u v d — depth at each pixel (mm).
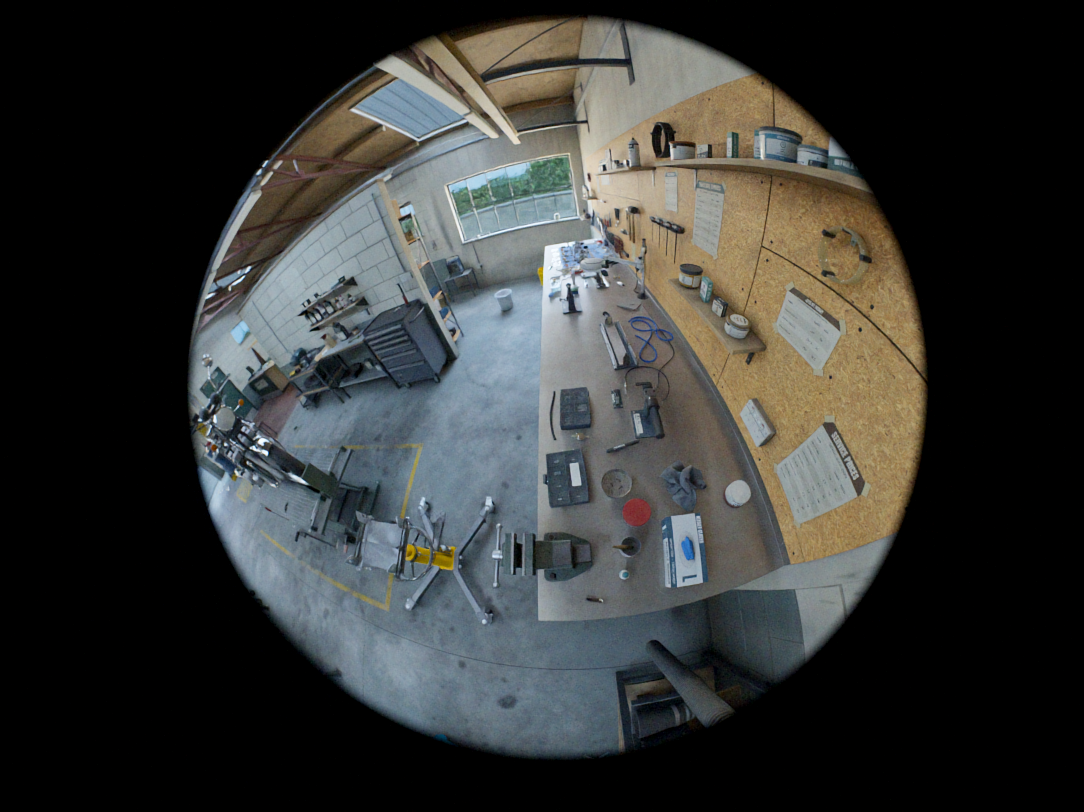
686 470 732
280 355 2677
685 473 718
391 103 1225
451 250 4206
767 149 225
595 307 1674
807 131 150
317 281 1966
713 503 681
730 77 224
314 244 1623
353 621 951
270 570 1055
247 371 3557
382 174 2188
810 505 386
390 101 1180
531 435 2090
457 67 396
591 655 874
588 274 2099
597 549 668
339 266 1915
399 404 2690
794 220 331
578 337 1450
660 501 737
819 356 373
